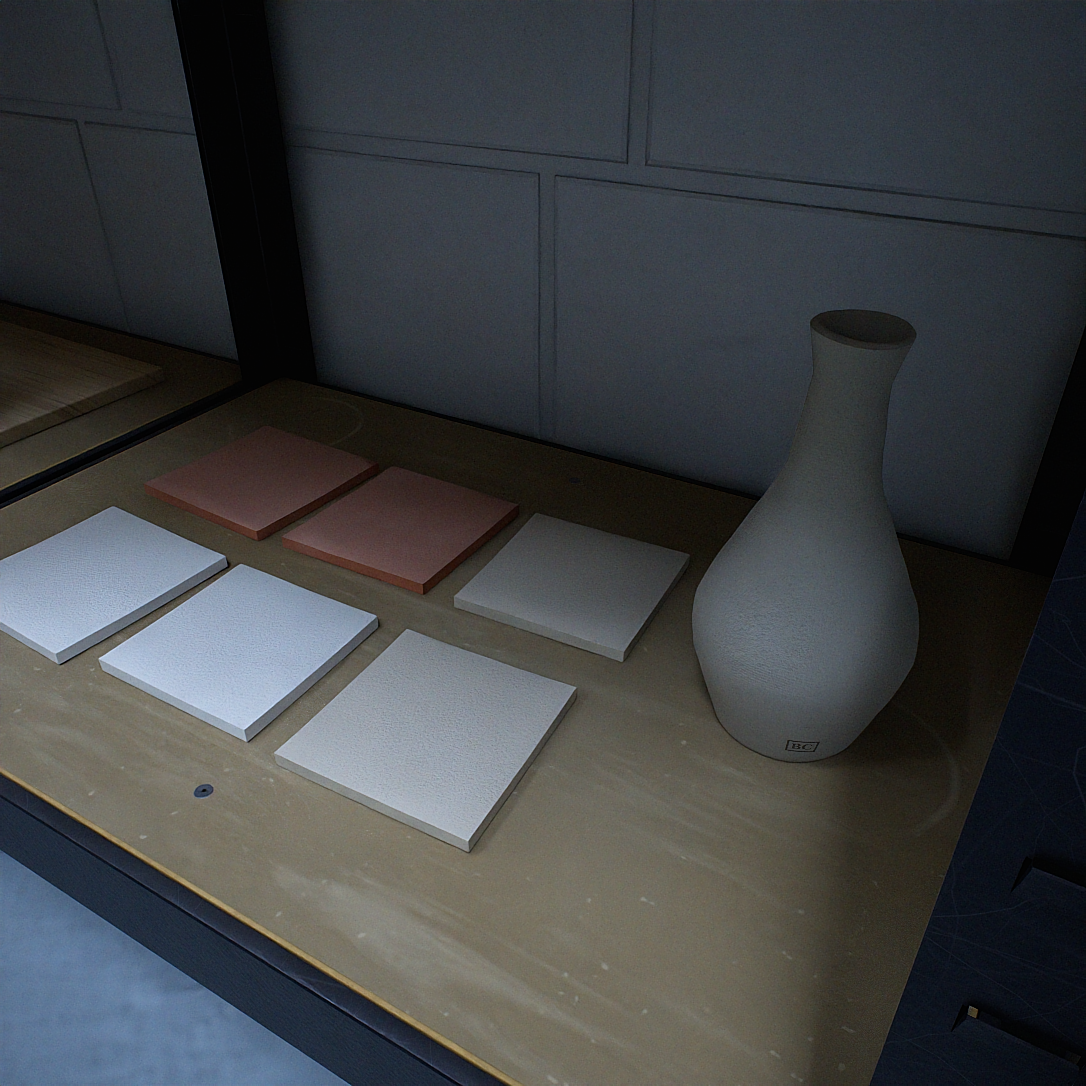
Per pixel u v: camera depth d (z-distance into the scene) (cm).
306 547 52.5
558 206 58.3
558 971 31.3
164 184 75.3
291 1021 33.1
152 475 61.0
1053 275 46.3
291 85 64.3
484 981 31.0
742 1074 28.5
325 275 71.0
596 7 51.4
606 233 57.5
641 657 45.2
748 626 35.6
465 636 46.6
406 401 73.0
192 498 56.7
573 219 58.2
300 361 74.5
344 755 38.6
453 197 61.9
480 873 34.7
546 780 38.5
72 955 49.3
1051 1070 15.2
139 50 69.8
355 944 32.2
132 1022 46.2
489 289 64.0
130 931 37.7
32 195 84.6
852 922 32.9
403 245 65.9
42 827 37.1
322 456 61.4
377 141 63.3
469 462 62.5
